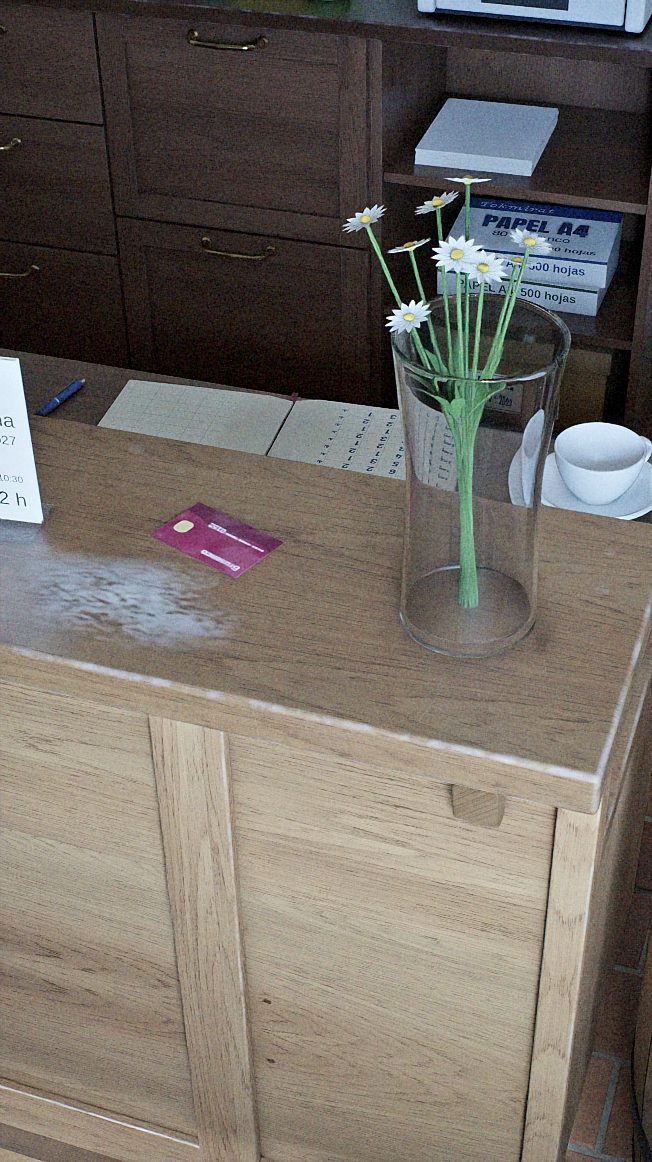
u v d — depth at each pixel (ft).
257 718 3.458
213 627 3.637
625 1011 7.029
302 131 9.127
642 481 5.793
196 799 4.693
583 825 4.233
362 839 4.626
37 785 4.980
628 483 5.599
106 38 9.156
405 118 9.418
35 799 5.025
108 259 10.060
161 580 3.778
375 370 9.972
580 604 3.678
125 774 4.806
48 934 5.446
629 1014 7.016
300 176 9.301
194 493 4.060
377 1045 5.198
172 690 3.494
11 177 9.935
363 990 5.049
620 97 9.821
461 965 4.816
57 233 10.071
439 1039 5.070
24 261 10.285
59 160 9.747
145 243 9.899
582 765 3.265
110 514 3.995
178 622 3.653
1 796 5.074
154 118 9.391
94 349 10.520
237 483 4.092
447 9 8.520
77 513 4.001
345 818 4.596
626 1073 6.778
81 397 6.402
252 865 4.862
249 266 9.780
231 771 4.639
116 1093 5.919
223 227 9.646
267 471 4.133
